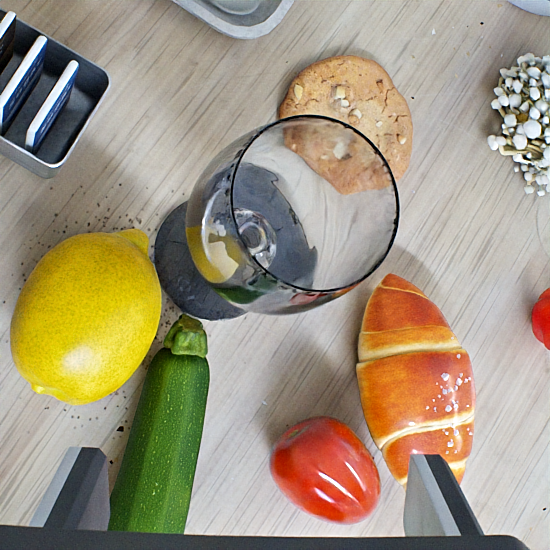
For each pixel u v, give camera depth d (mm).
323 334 536
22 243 488
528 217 590
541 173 583
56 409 484
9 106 443
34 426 479
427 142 572
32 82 473
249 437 515
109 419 492
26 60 435
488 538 146
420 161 569
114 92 513
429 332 511
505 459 565
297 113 535
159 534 146
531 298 584
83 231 499
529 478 569
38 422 480
